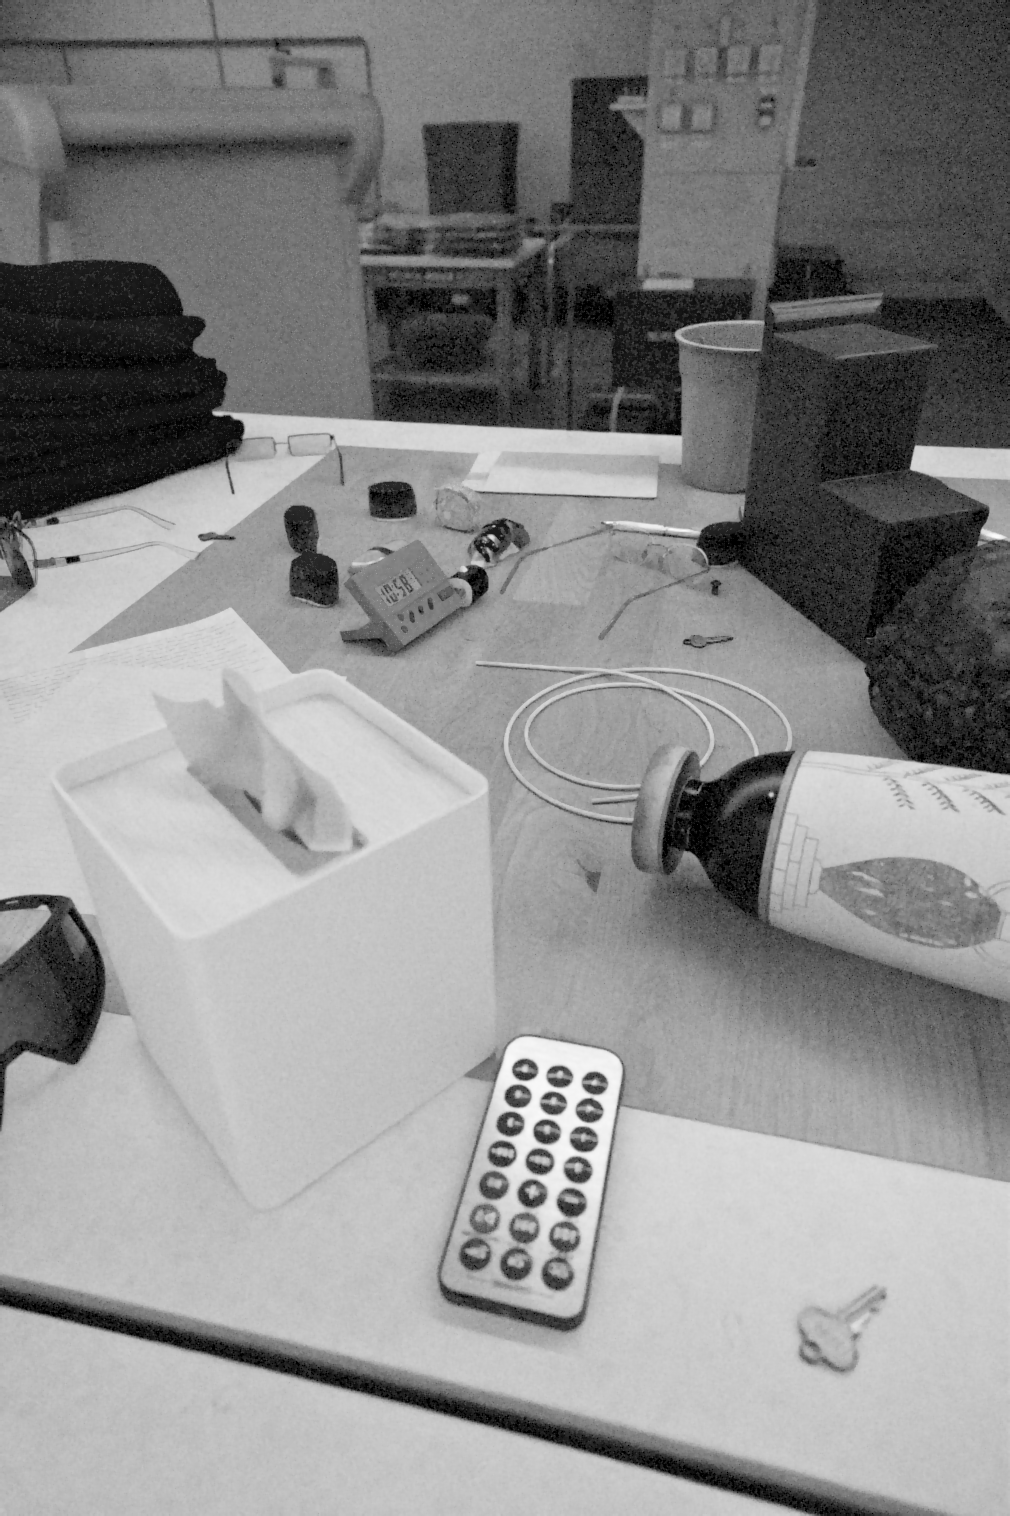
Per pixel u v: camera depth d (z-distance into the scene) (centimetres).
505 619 85.6
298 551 98.8
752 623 84.2
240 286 247.5
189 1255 38.6
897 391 77.2
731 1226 39.2
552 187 694.0
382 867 35.4
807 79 630.4
